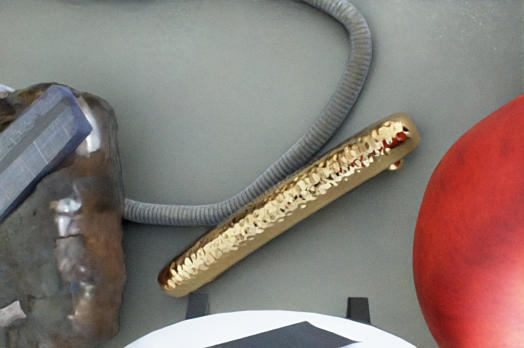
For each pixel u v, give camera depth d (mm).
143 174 299
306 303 275
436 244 197
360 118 269
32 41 317
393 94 265
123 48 302
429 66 260
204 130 290
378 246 266
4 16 323
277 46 279
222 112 287
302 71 276
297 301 277
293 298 277
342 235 271
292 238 277
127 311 301
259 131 282
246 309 283
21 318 274
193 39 291
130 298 301
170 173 295
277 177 274
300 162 271
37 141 263
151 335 186
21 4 320
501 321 184
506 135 194
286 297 278
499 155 191
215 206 282
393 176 264
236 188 285
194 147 291
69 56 311
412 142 252
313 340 173
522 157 187
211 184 288
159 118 296
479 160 195
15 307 274
